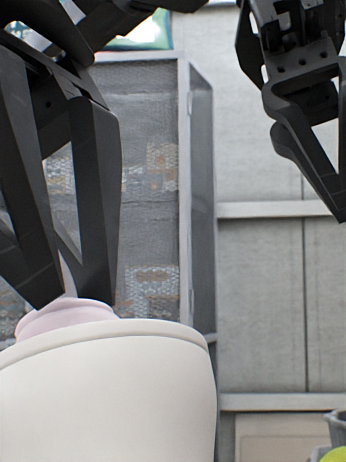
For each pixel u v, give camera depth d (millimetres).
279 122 644
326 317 3655
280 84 589
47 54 766
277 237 3704
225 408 3619
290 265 3688
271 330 3675
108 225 363
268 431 3624
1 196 379
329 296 3661
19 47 373
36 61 384
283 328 3670
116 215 370
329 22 631
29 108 329
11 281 320
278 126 643
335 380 3630
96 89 434
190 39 3814
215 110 3777
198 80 3681
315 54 591
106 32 750
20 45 376
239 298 3700
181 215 3173
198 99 3789
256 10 564
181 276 3155
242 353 3680
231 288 3707
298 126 584
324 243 3681
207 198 3550
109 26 743
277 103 585
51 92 383
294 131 584
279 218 3709
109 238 361
